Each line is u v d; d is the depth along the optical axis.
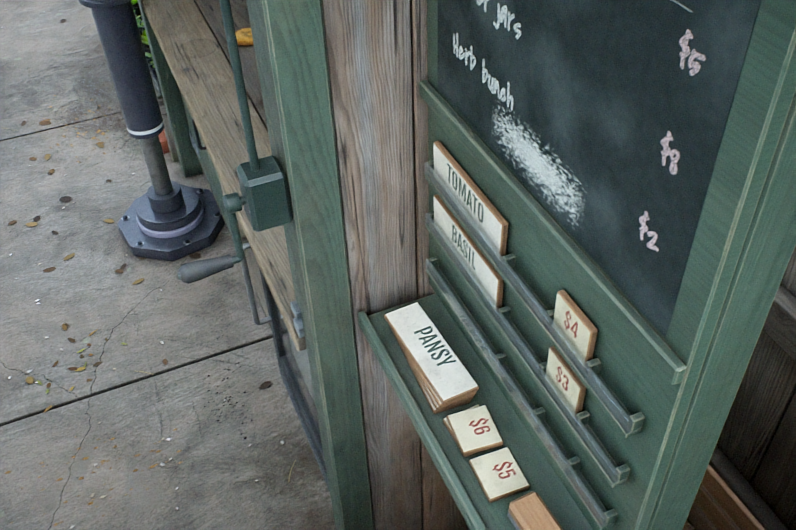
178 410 2.360
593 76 0.709
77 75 3.812
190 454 2.248
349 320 1.311
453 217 1.109
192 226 2.877
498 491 1.061
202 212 2.921
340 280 1.247
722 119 0.575
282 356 2.173
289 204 1.132
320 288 1.241
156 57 2.840
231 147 1.825
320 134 1.065
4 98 3.681
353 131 1.093
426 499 1.784
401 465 1.657
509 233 0.972
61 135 3.443
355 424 1.494
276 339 2.134
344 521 1.689
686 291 0.675
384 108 1.090
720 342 0.699
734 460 1.835
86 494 2.166
